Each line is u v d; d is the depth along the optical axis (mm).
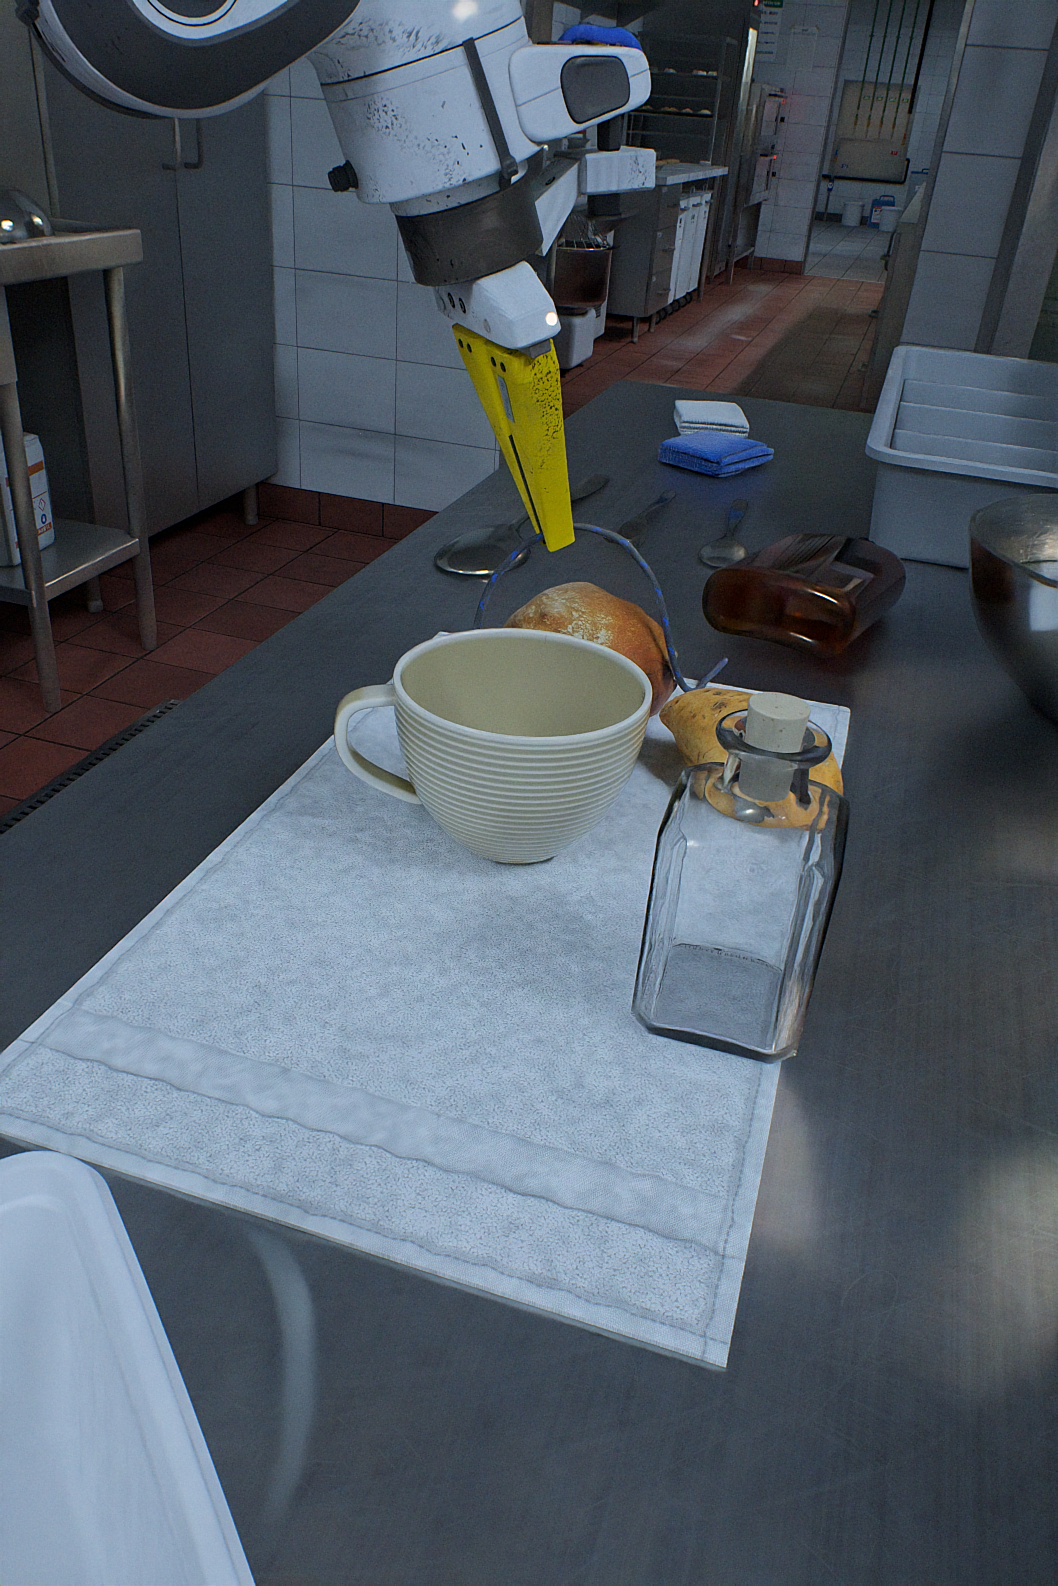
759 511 1022
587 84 489
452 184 480
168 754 590
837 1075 425
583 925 488
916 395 1210
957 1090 422
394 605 780
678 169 7048
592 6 6818
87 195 2476
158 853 515
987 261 2727
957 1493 298
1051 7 2477
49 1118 380
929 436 998
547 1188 369
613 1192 370
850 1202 375
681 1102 405
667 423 1282
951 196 2689
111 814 539
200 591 3078
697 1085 413
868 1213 372
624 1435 305
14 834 520
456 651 541
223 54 421
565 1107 399
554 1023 435
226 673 674
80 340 2552
